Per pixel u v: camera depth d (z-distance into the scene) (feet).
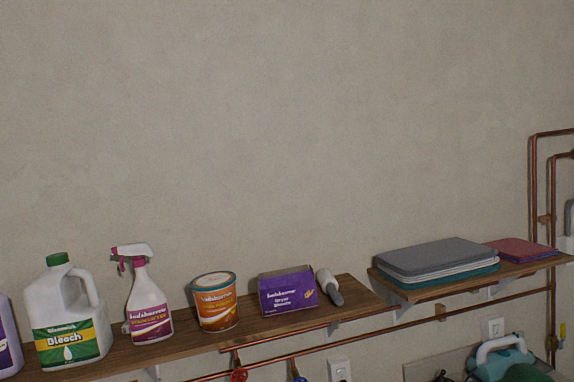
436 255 3.891
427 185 4.430
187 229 3.776
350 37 3.948
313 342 4.317
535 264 3.897
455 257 3.773
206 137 3.705
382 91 4.123
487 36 4.371
